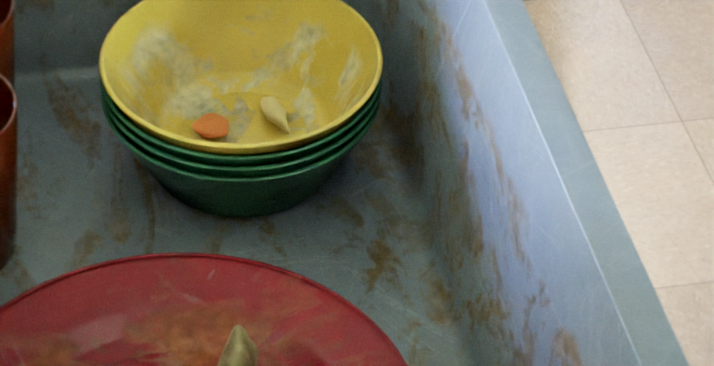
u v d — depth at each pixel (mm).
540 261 833
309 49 1037
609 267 767
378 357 873
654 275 2272
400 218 1006
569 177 810
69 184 1020
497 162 889
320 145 946
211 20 1040
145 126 939
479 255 915
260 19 1043
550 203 821
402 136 1044
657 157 2441
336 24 1025
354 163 1039
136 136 961
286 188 964
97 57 1092
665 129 2485
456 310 947
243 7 1042
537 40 885
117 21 1004
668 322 744
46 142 1047
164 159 948
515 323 865
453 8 954
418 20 1014
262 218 1003
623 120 2498
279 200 978
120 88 984
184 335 899
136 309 899
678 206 2369
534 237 840
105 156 1039
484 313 908
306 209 1009
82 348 888
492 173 896
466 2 934
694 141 2468
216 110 1031
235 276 912
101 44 1088
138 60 1013
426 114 1000
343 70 1018
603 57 2603
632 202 2373
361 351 876
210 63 1045
